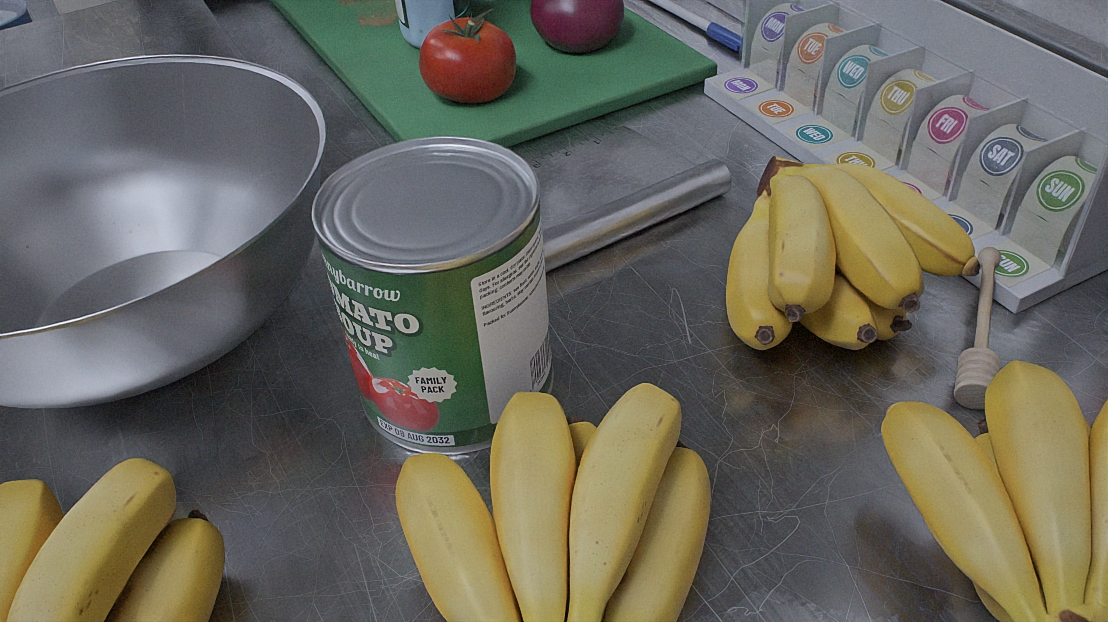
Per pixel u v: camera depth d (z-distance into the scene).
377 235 0.408
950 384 0.480
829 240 0.471
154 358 0.436
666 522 0.383
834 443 0.455
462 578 0.341
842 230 0.479
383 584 0.409
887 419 0.408
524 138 0.676
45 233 0.582
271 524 0.437
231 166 0.601
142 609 0.364
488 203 0.422
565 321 0.532
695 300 0.540
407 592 0.406
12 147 0.571
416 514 0.370
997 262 0.520
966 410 0.466
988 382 0.456
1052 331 0.505
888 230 0.469
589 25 0.727
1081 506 0.342
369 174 0.445
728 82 0.704
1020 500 0.354
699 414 0.474
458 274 0.392
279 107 0.561
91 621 0.340
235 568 0.419
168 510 0.383
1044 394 0.381
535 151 0.670
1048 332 0.505
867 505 0.427
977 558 0.345
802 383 0.486
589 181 0.625
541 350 0.461
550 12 0.730
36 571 0.337
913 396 0.475
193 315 0.432
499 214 0.415
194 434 0.482
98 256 0.592
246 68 0.567
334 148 0.688
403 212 0.420
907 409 0.399
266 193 0.588
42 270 0.573
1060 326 0.508
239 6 0.897
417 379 0.430
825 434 0.460
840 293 0.482
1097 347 0.494
